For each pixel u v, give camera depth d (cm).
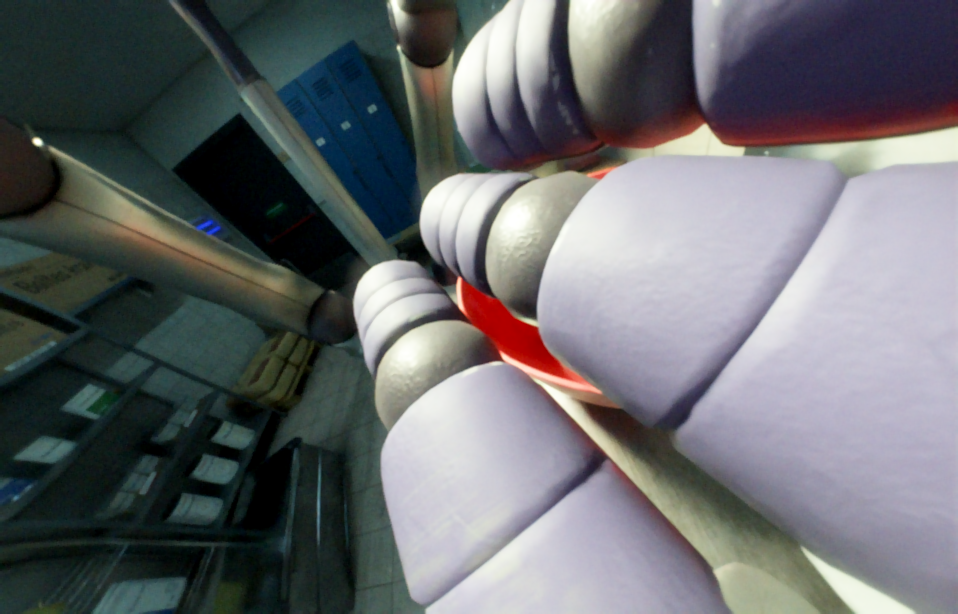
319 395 194.5
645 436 20.0
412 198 250.5
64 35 104.2
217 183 237.4
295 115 182.5
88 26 105.9
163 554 117.2
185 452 151.3
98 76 128.8
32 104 121.0
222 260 25.9
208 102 188.0
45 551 87.6
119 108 159.1
